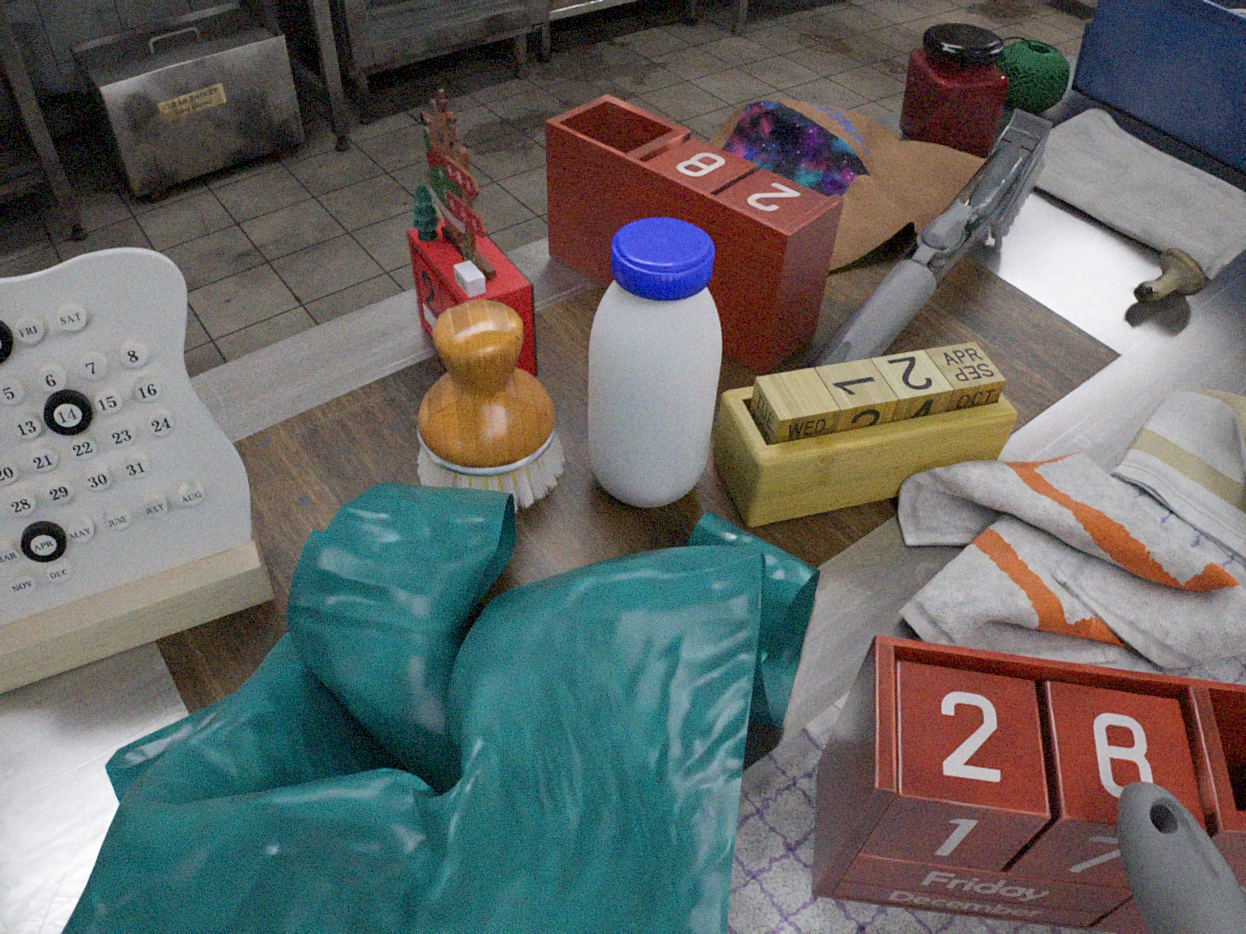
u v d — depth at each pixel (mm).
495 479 468
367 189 2252
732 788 328
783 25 3092
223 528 418
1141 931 330
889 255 656
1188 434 534
